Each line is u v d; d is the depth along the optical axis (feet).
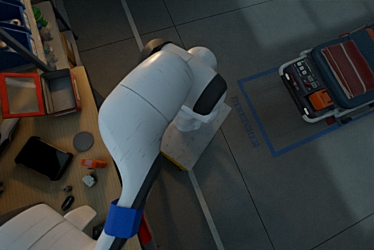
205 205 5.686
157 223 5.438
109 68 6.440
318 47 4.287
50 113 2.937
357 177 6.388
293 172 6.206
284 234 5.711
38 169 2.821
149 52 1.218
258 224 5.706
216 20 7.371
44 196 2.840
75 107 2.992
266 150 6.295
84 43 6.573
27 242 0.752
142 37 6.858
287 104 6.790
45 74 3.093
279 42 7.420
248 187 5.943
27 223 0.793
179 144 3.434
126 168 0.863
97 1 7.042
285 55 7.299
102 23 6.836
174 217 5.521
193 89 1.262
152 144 0.923
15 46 2.819
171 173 5.814
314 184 6.179
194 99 1.292
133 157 0.869
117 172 3.030
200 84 1.254
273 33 7.498
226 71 6.862
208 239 5.469
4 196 2.787
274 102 6.756
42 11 4.968
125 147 0.865
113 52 6.599
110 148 0.890
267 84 6.905
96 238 2.630
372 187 6.355
